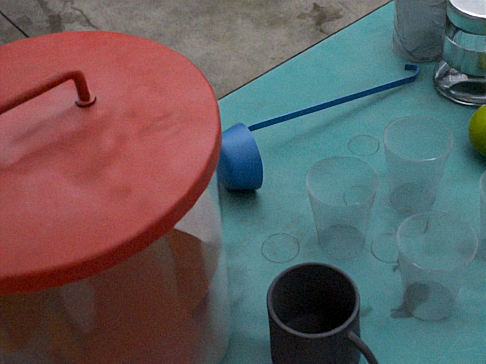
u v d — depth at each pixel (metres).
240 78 2.309
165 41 2.484
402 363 0.749
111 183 0.564
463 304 0.791
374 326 0.782
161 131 0.601
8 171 0.579
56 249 0.527
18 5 2.728
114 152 0.586
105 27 2.576
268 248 0.868
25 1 2.744
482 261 0.827
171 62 0.669
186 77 0.652
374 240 0.862
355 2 2.544
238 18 2.540
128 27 2.563
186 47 2.450
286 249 0.864
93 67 0.668
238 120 1.030
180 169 0.572
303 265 0.729
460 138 0.966
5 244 0.533
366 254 0.849
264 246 0.870
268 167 0.961
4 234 0.539
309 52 1.124
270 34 2.458
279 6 2.569
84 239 0.531
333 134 0.993
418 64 1.080
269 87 1.074
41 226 0.541
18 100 0.584
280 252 0.862
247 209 0.913
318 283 0.748
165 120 0.611
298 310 0.779
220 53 2.410
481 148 0.910
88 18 2.625
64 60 0.681
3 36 2.594
